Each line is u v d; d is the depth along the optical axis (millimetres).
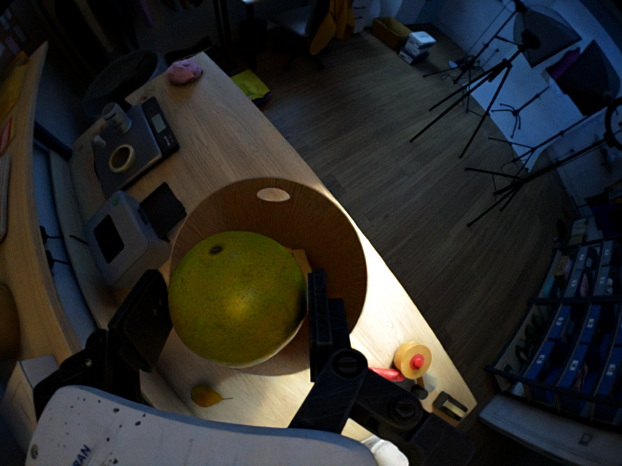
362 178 1693
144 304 84
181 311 84
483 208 1823
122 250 444
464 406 581
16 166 144
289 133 1681
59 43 554
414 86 1964
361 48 1977
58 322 138
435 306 1613
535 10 643
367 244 670
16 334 111
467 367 1570
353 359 65
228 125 677
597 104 714
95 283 495
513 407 1278
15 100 145
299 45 1758
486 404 1537
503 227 1832
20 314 123
